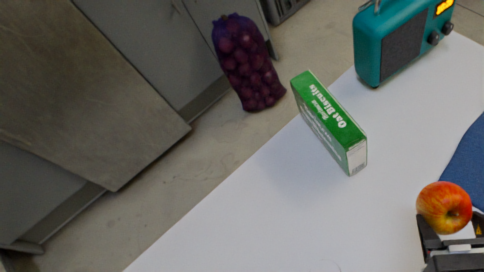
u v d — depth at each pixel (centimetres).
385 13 53.0
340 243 54.1
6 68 90.8
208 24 131.6
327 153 61.4
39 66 96.1
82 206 147.5
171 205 145.1
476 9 176.0
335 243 54.2
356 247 53.6
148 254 56.6
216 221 57.9
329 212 56.5
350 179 58.8
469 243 28.4
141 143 139.6
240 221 57.5
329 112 51.7
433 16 58.4
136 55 118.1
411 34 57.8
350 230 54.9
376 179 58.2
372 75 61.2
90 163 127.8
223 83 163.7
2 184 111.9
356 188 57.9
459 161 57.5
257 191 59.6
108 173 136.8
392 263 51.9
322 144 62.4
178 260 55.7
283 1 177.4
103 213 146.8
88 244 141.2
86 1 97.4
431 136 60.8
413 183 57.2
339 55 172.0
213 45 139.4
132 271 55.7
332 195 57.8
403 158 59.4
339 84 68.0
